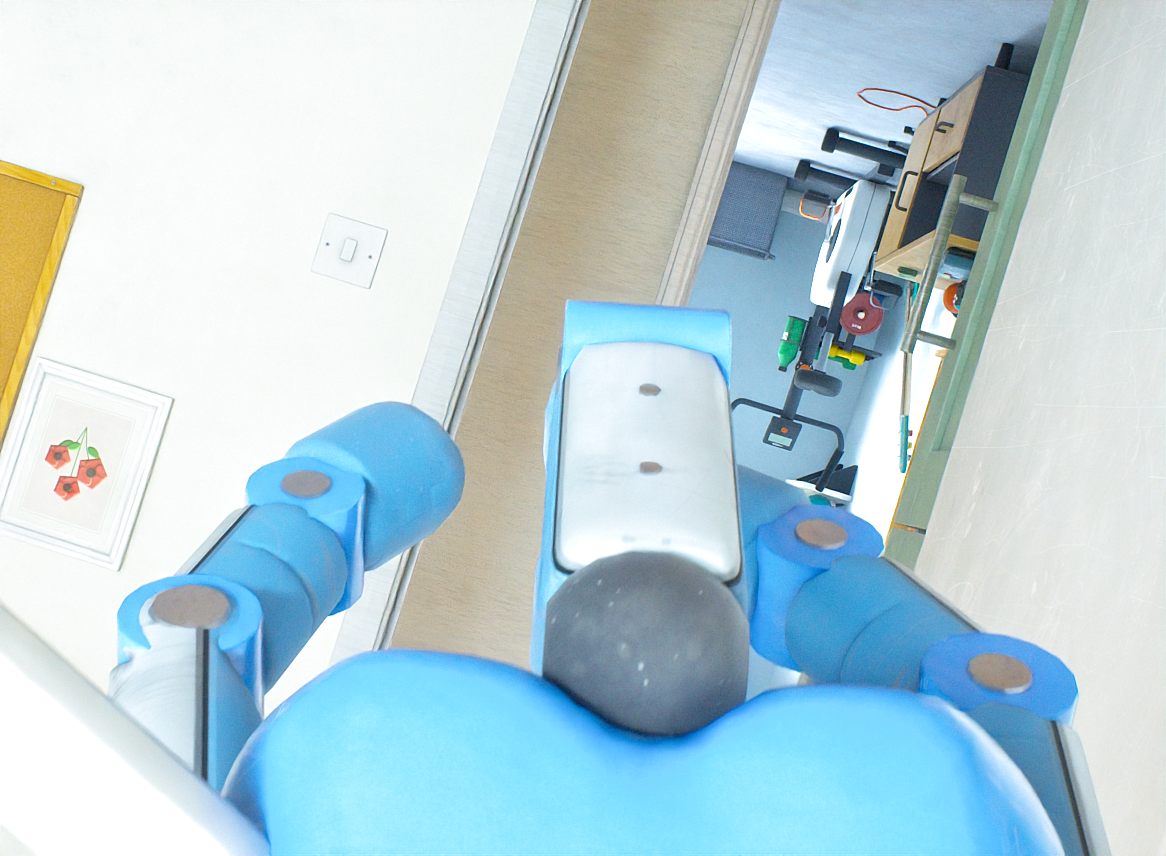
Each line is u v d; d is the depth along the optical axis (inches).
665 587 7.01
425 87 112.70
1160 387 34.02
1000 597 40.44
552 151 174.94
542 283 174.47
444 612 173.87
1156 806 28.05
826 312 315.09
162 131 113.93
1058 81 69.98
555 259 174.47
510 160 111.54
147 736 6.46
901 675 9.63
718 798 6.54
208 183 113.55
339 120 113.05
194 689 9.17
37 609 113.27
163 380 113.24
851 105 271.59
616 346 8.55
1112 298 38.98
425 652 6.98
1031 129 70.99
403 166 112.59
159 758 6.44
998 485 43.66
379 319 112.30
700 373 8.39
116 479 112.74
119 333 113.60
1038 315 44.91
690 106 174.05
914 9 214.26
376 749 6.59
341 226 112.39
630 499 7.51
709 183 173.23
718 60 174.02
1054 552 37.45
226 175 113.48
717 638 6.97
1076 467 37.77
